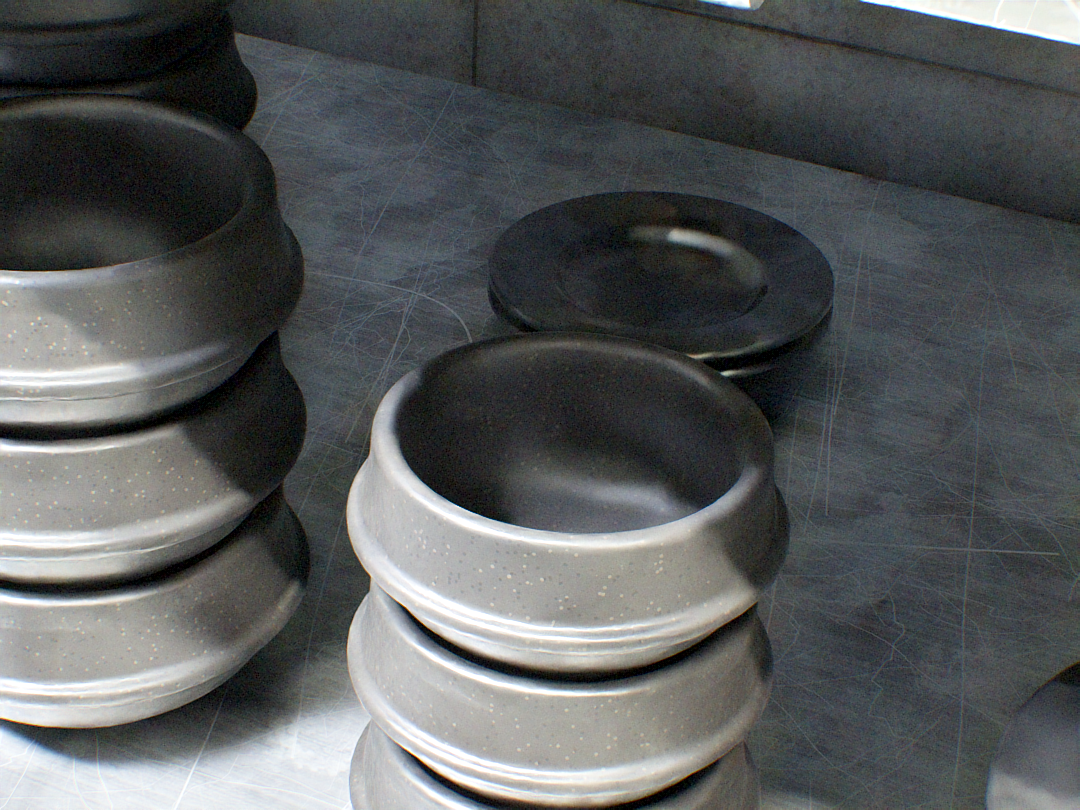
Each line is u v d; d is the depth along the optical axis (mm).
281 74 1196
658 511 662
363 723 746
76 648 693
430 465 651
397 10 1232
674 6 1158
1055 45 1080
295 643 781
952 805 722
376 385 929
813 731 751
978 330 988
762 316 939
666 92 1183
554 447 672
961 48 1101
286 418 719
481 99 1178
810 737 749
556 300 944
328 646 781
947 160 1132
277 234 689
